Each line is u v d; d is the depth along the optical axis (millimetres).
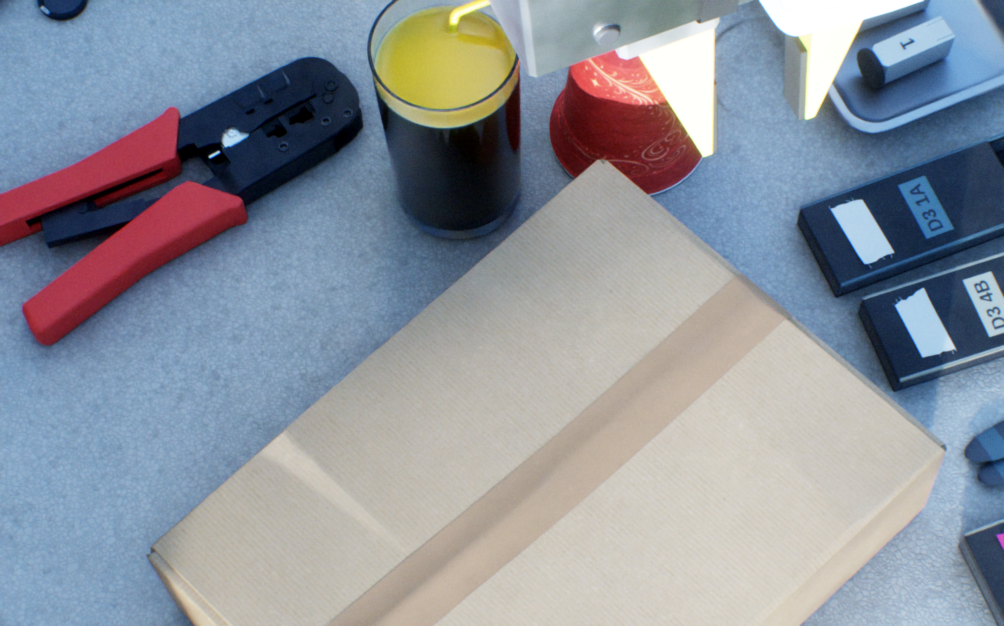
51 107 1210
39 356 1157
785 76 666
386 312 1160
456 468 1028
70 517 1125
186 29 1225
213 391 1147
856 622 1093
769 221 1172
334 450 1034
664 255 1064
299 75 1191
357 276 1168
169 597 1108
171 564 1017
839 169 1182
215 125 1181
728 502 1018
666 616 999
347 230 1178
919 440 1026
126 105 1209
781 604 1002
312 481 1029
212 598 1010
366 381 1046
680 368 1041
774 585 1003
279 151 1172
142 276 1167
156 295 1168
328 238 1176
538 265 1065
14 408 1147
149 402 1146
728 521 1014
